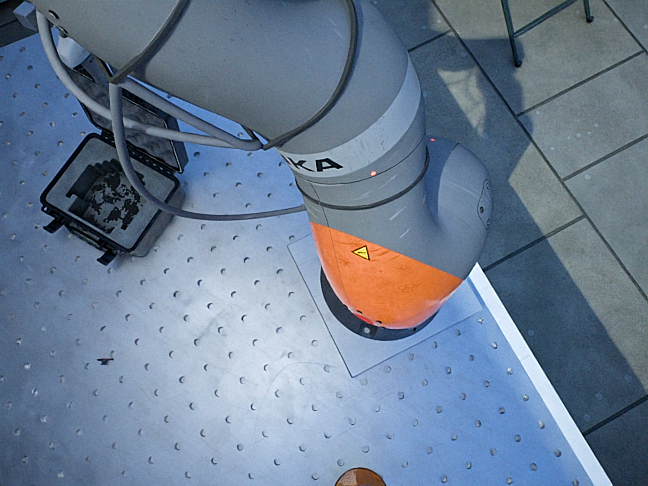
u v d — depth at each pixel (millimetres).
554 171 1821
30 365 931
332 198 426
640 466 1549
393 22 1999
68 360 921
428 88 1916
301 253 948
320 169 392
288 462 867
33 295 954
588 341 1651
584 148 1837
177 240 978
